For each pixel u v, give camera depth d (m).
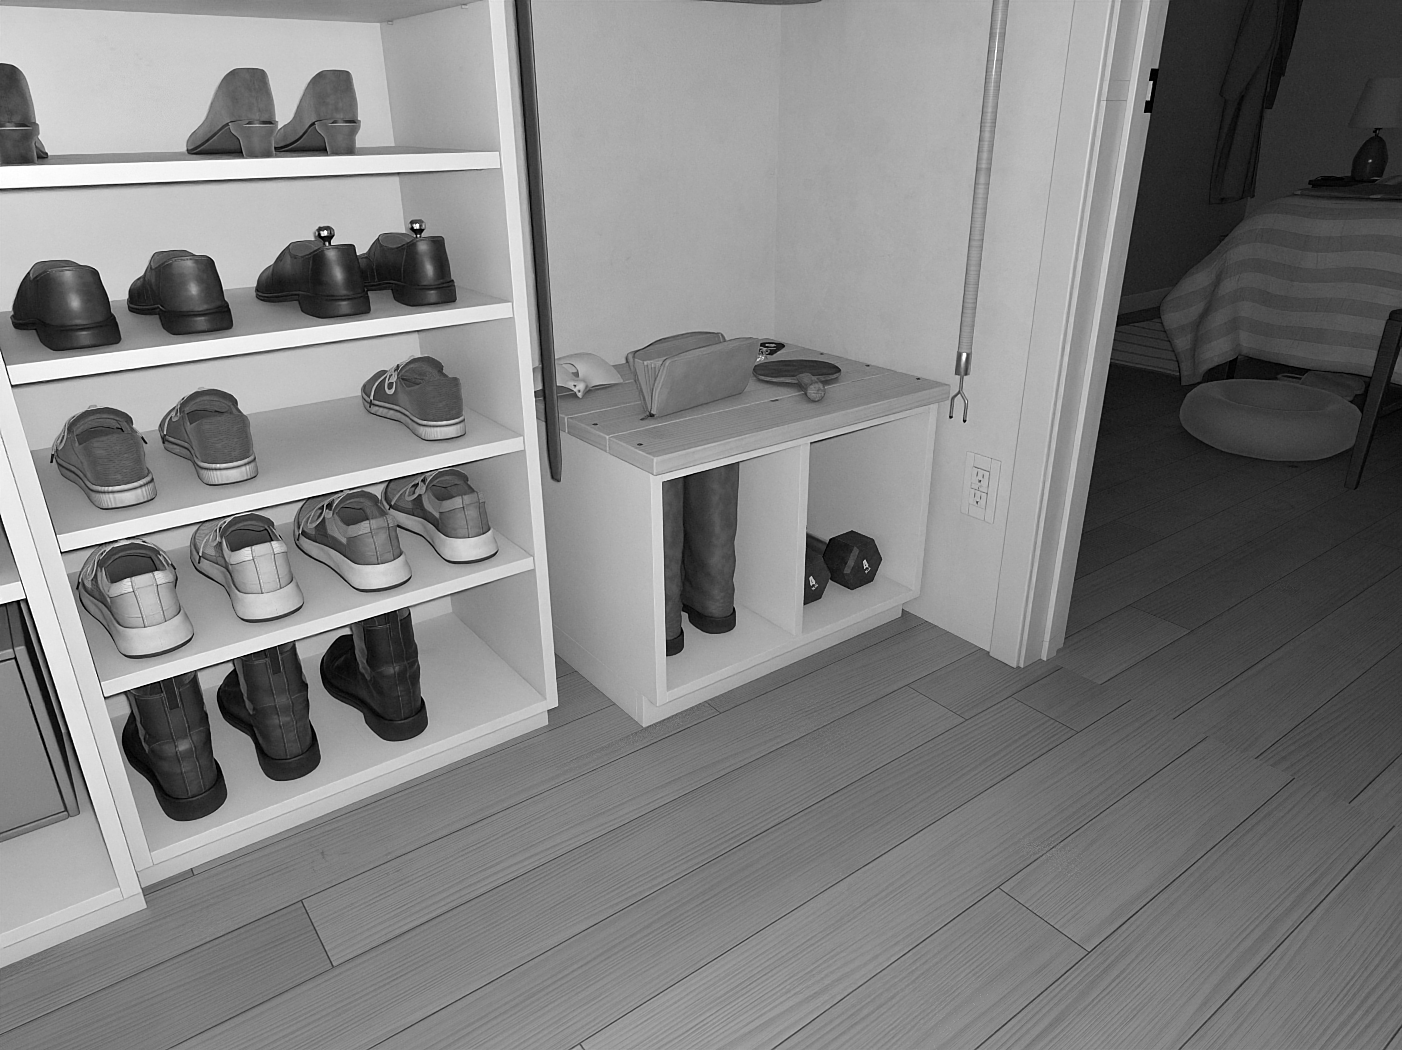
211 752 1.217
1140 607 1.862
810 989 1.056
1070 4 1.314
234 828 1.210
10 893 1.096
